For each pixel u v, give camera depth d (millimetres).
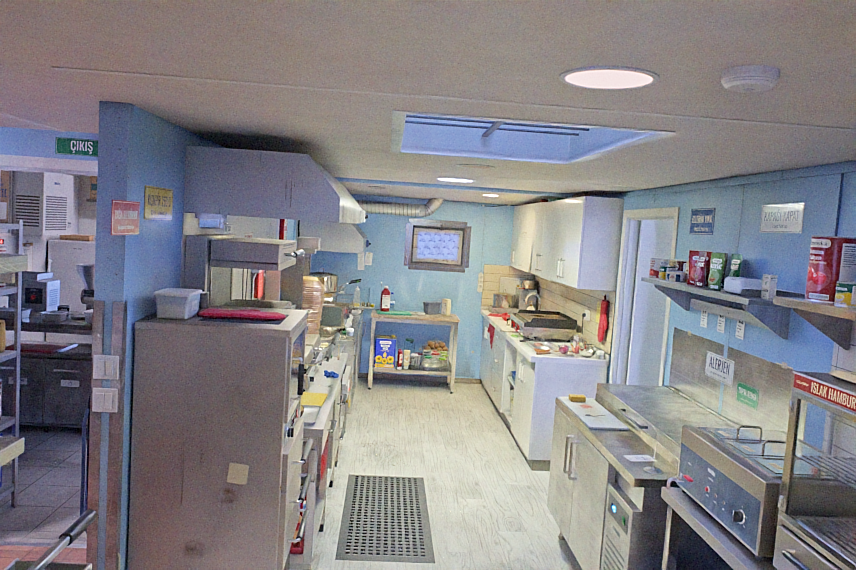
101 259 2463
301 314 3048
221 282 3520
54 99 2462
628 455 3175
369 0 1138
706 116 1968
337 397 4317
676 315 4222
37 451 5136
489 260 8236
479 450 5836
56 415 5522
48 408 5514
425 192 7371
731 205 3625
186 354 2599
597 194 5826
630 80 1565
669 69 1461
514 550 4043
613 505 3107
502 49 1389
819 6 1029
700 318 3901
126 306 2507
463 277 8236
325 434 3537
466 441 6060
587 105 1920
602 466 3281
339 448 5652
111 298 2477
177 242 3080
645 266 5197
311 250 5420
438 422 6594
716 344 3693
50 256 7196
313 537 3601
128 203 2467
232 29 1372
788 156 2693
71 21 1391
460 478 5152
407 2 1135
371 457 5485
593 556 3333
